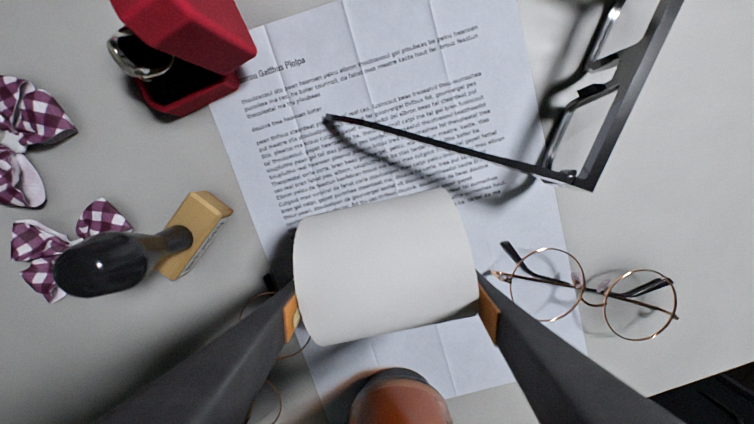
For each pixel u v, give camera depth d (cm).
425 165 17.4
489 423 20.4
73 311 19.1
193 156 17.4
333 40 16.3
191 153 17.4
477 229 18.0
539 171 12.9
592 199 17.8
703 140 17.2
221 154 17.4
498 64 16.4
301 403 20.2
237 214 18.0
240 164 17.4
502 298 10.7
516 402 20.2
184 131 17.2
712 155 17.3
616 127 12.4
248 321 9.2
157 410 5.9
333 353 19.5
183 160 17.5
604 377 6.8
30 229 17.3
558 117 17.0
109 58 16.5
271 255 18.4
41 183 17.6
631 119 17.0
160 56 15.1
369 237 11.6
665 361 19.6
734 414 103.7
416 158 17.3
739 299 18.8
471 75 16.5
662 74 16.6
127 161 17.5
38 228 18.1
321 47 16.3
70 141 17.3
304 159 17.4
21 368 19.8
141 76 14.2
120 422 5.6
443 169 17.4
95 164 17.5
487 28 16.1
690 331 19.2
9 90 15.9
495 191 17.6
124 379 20.0
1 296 19.0
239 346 8.0
